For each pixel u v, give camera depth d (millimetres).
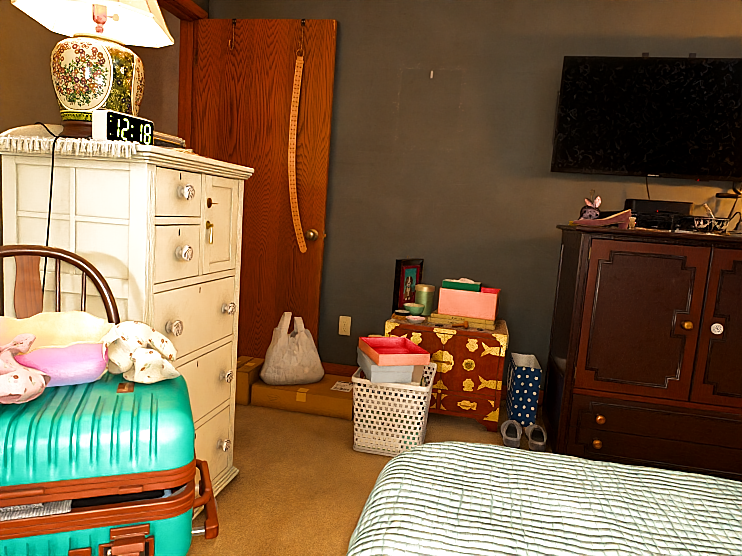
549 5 2833
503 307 3052
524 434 2616
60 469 763
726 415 2191
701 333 2173
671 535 649
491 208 3006
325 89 2990
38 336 980
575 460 831
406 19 2985
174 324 1465
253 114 3085
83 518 778
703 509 711
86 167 1361
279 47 3013
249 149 3113
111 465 787
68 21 1583
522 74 2897
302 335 2777
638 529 657
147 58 3317
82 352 942
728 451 2204
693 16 2707
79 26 1610
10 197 1414
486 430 2632
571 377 2296
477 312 2667
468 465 791
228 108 3110
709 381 2186
